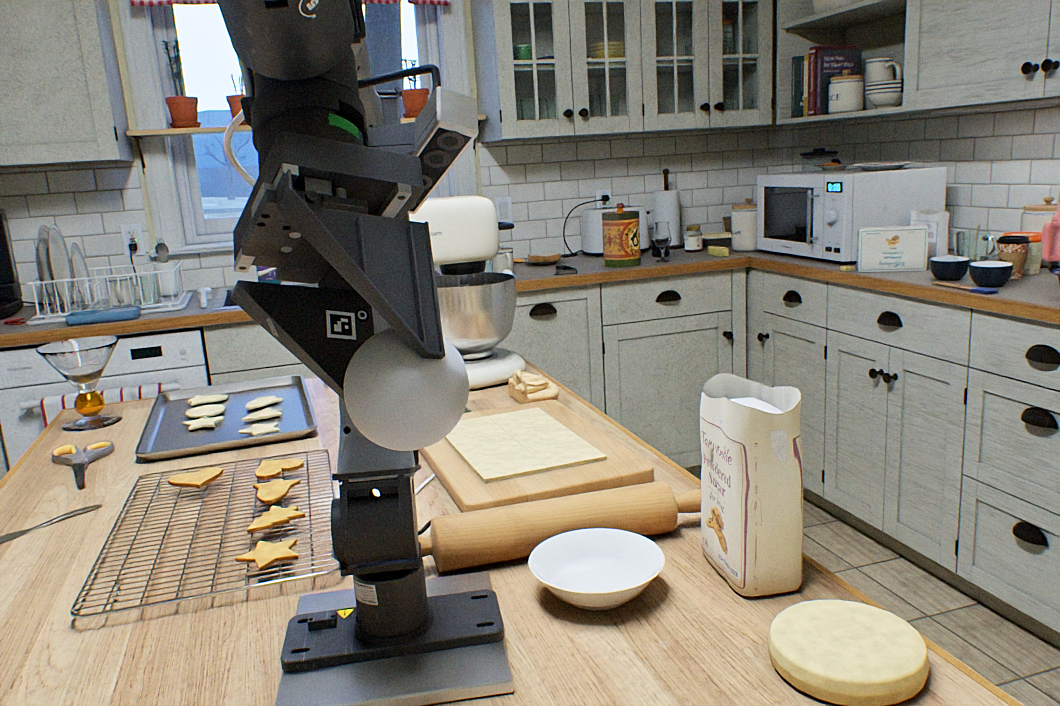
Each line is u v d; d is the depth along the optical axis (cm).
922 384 242.6
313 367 45.5
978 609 238.9
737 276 319.8
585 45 312.3
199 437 136.4
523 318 297.9
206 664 73.0
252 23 38.7
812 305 286.4
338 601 79.8
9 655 76.3
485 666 68.1
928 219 270.5
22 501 113.7
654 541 90.7
